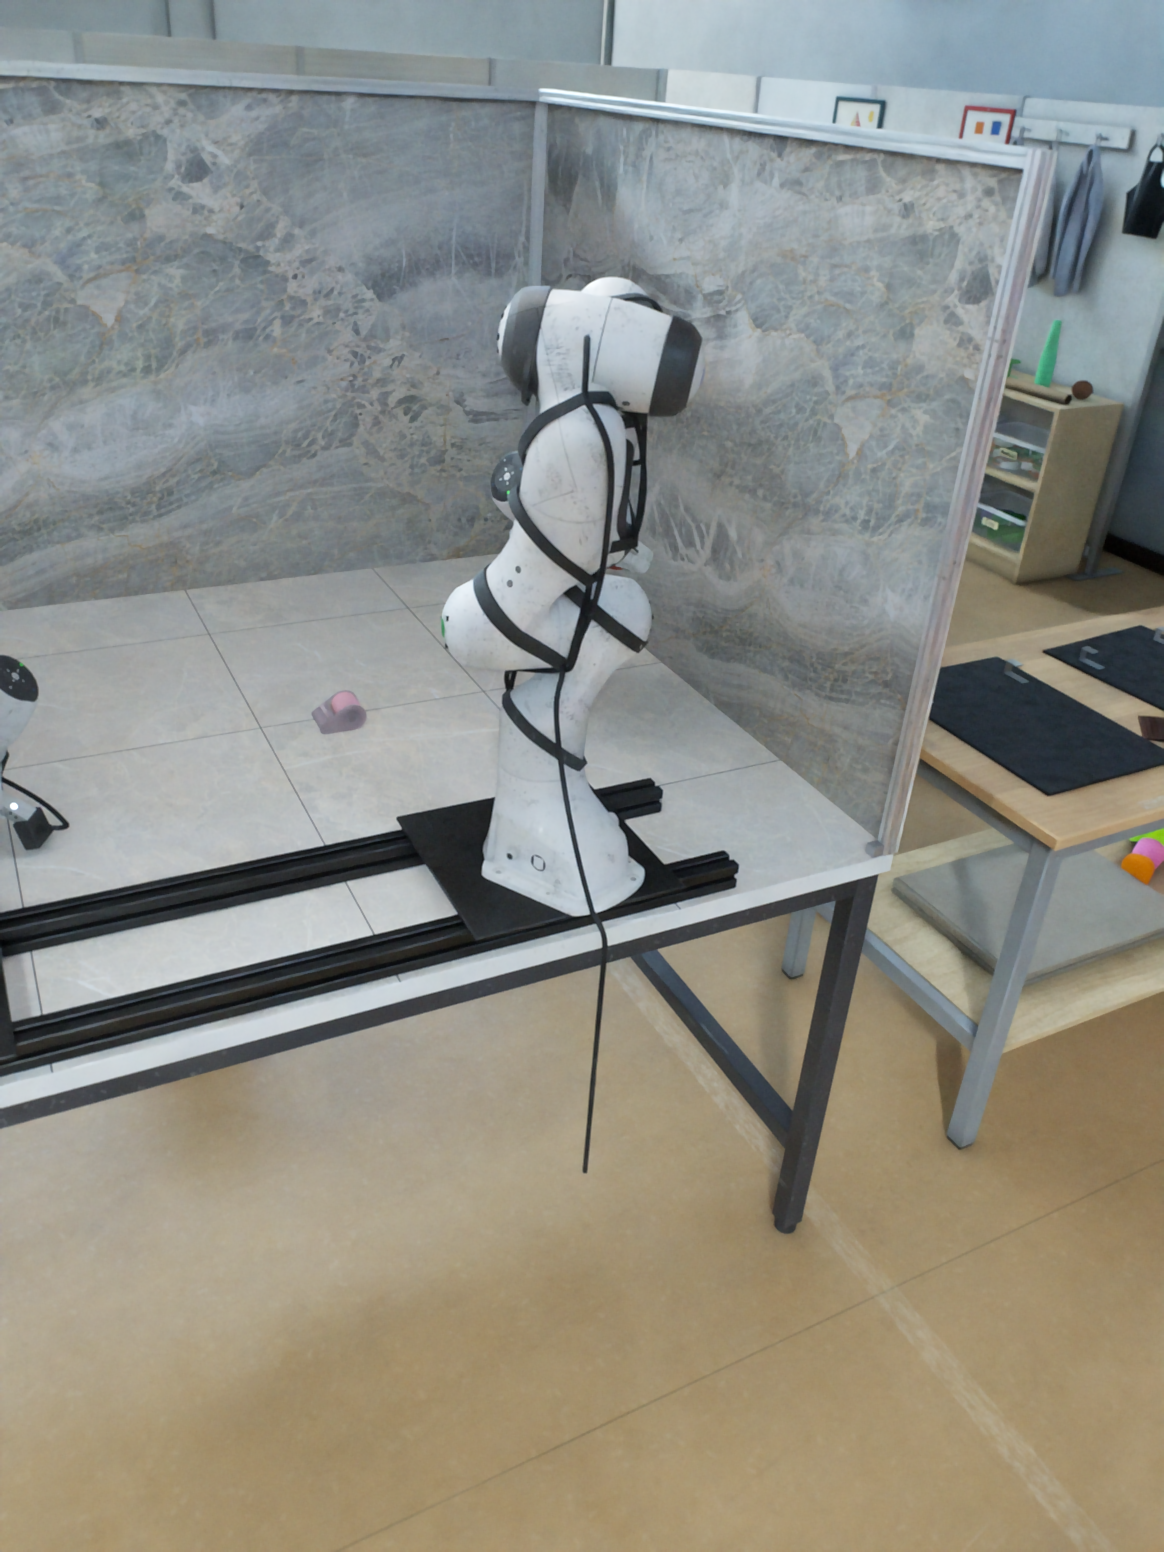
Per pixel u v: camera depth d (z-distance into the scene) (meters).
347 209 2.259
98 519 2.325
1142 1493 1.814
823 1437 1.860
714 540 2.061
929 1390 1.937
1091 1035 2.686
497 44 7.926
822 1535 1.736
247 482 2.417
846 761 1.842
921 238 1.517
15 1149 2.244
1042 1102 2.500
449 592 2.533
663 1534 1.724
